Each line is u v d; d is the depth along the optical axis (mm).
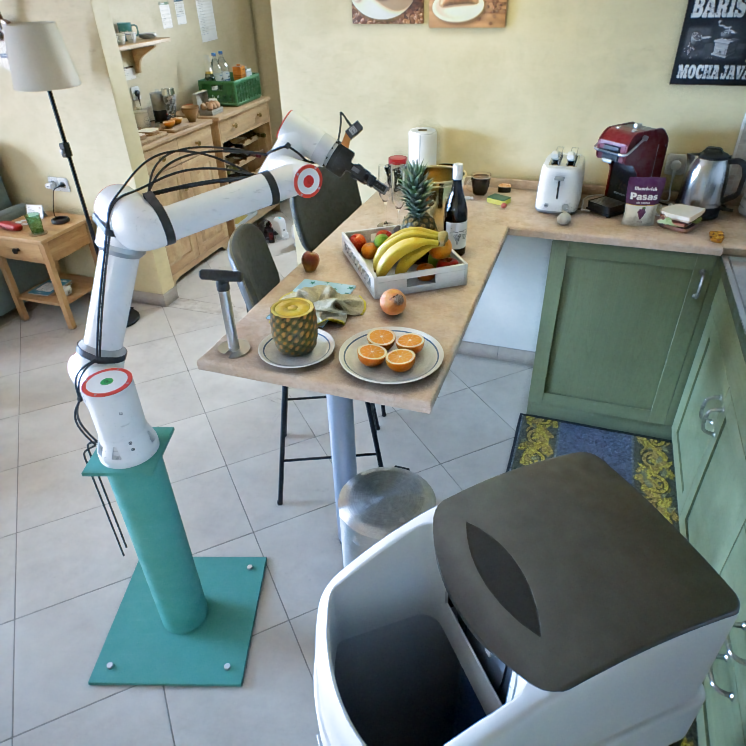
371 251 2003
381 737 1230
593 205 2316
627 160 2169
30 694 1756
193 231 1354
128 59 3776
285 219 4959
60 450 2647
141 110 3791
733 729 1294
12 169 3565
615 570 734
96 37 2921
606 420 2628
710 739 1442
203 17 4389
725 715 1375
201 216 1341
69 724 1682
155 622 1923
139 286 3733
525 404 2820
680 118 2287
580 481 862
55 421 2820
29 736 1659
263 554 2147
